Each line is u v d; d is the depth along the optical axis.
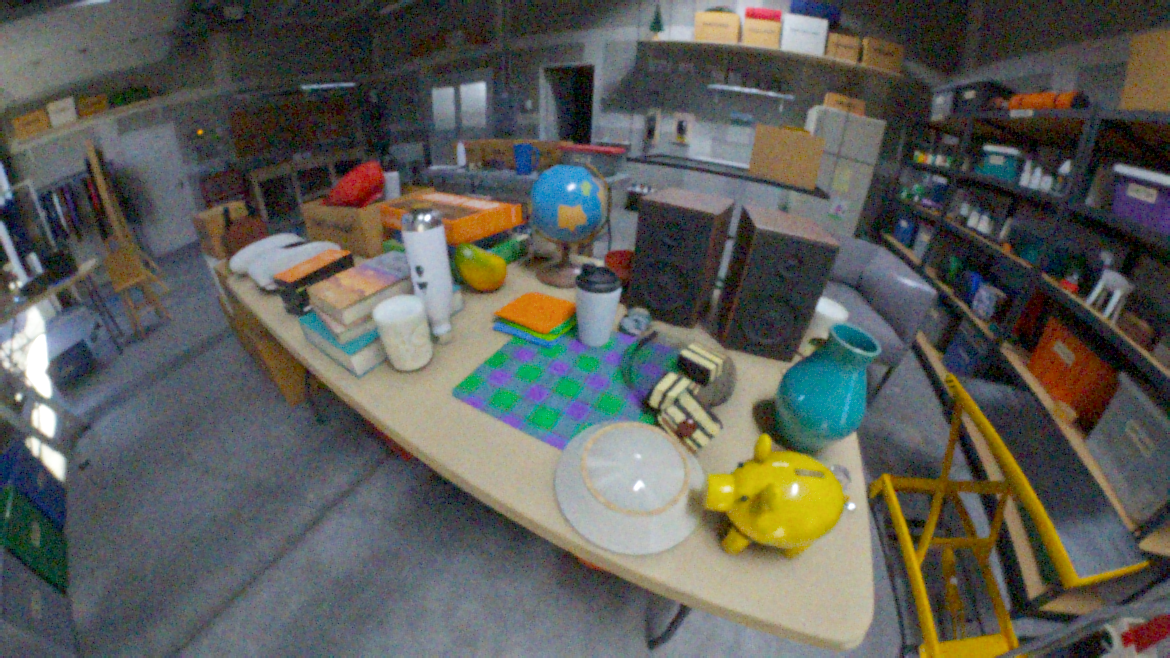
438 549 0.926
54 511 0.454
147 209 3.056
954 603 0.538
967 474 1.020
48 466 0.621
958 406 0.702
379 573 0.829
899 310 1.252
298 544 0.845
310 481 1.056
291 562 0.788
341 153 5.477
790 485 0.274
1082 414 0.548
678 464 0.386
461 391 0.531
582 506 0.354
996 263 1.539
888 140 2.788
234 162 4.141
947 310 1.618
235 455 1.074
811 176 1.570
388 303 0.554
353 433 1.280
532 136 5.035
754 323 0.601
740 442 0.458
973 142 1.801
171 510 0.782
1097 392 0.485
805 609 0.255
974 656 0.384
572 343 0.654
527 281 0.881
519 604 0.807
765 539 0.276
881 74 2.354
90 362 1.280
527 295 0.760
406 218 0.497
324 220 1.026
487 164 2.673
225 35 3.059
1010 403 0.597
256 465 1.060
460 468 0.413
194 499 0.856
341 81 4.985
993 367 1.166
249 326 1.205
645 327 0.694
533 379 0.564
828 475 0.281
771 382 0.570
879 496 0.963
